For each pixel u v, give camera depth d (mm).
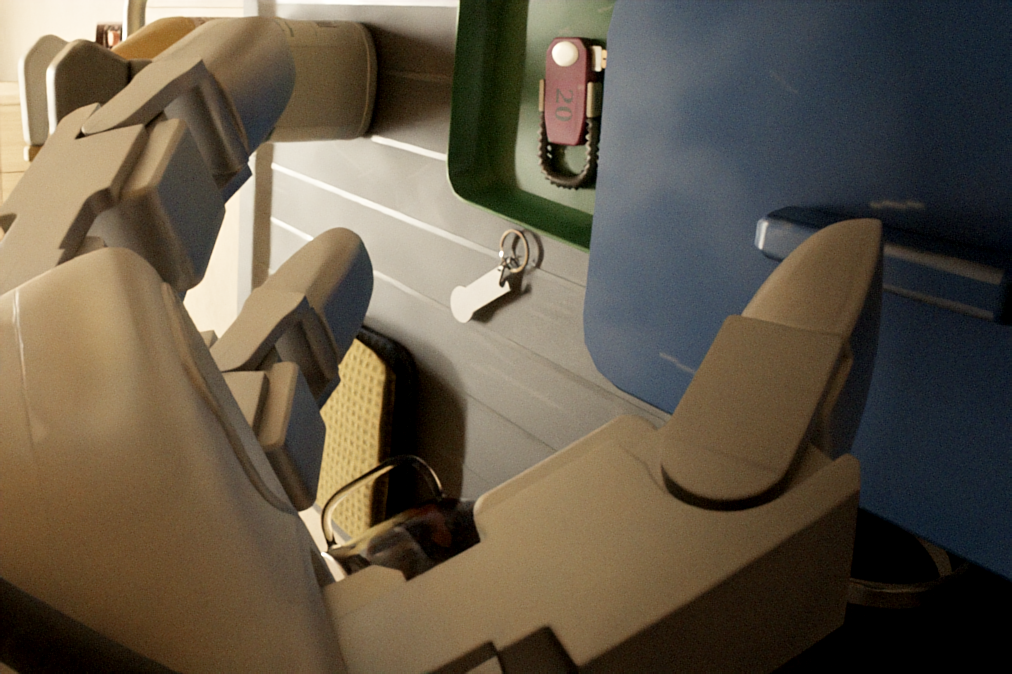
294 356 196
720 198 245
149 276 109
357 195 674
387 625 85
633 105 276
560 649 77
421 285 601
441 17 555
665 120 263
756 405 86
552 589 80
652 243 272
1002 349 170
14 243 128
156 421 86
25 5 6823
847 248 100
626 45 276
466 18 501
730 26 236
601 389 442
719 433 86
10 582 72
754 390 88
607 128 288
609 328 293
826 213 209
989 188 171
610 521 84
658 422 405
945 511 182
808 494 76
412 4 583
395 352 622
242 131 169
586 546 82
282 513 96
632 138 277
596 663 73
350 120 636
